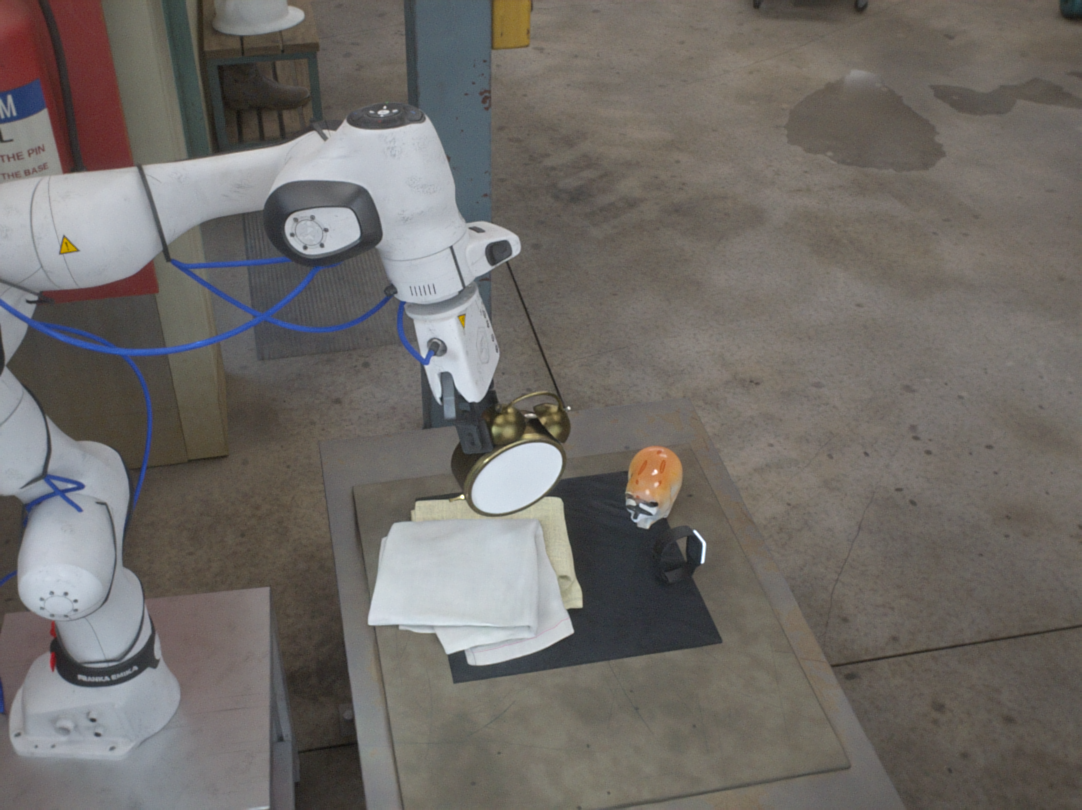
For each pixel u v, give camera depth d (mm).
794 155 4009
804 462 2796
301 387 3012
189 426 2725
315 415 2925
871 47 4734
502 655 1544
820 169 3932
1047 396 2994
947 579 2508
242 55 3655
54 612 1380
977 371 3074
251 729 1647
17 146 1981
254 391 2999
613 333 3200
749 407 2956
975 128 4173
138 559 2545
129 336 2553
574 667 1533
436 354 1195
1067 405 2966
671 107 4297
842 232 3617
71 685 1577
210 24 3769
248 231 3603
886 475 2762
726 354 3128
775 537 2603
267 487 2723
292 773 1980
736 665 1537
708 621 1593
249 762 1606
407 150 1088
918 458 2809
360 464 1850
